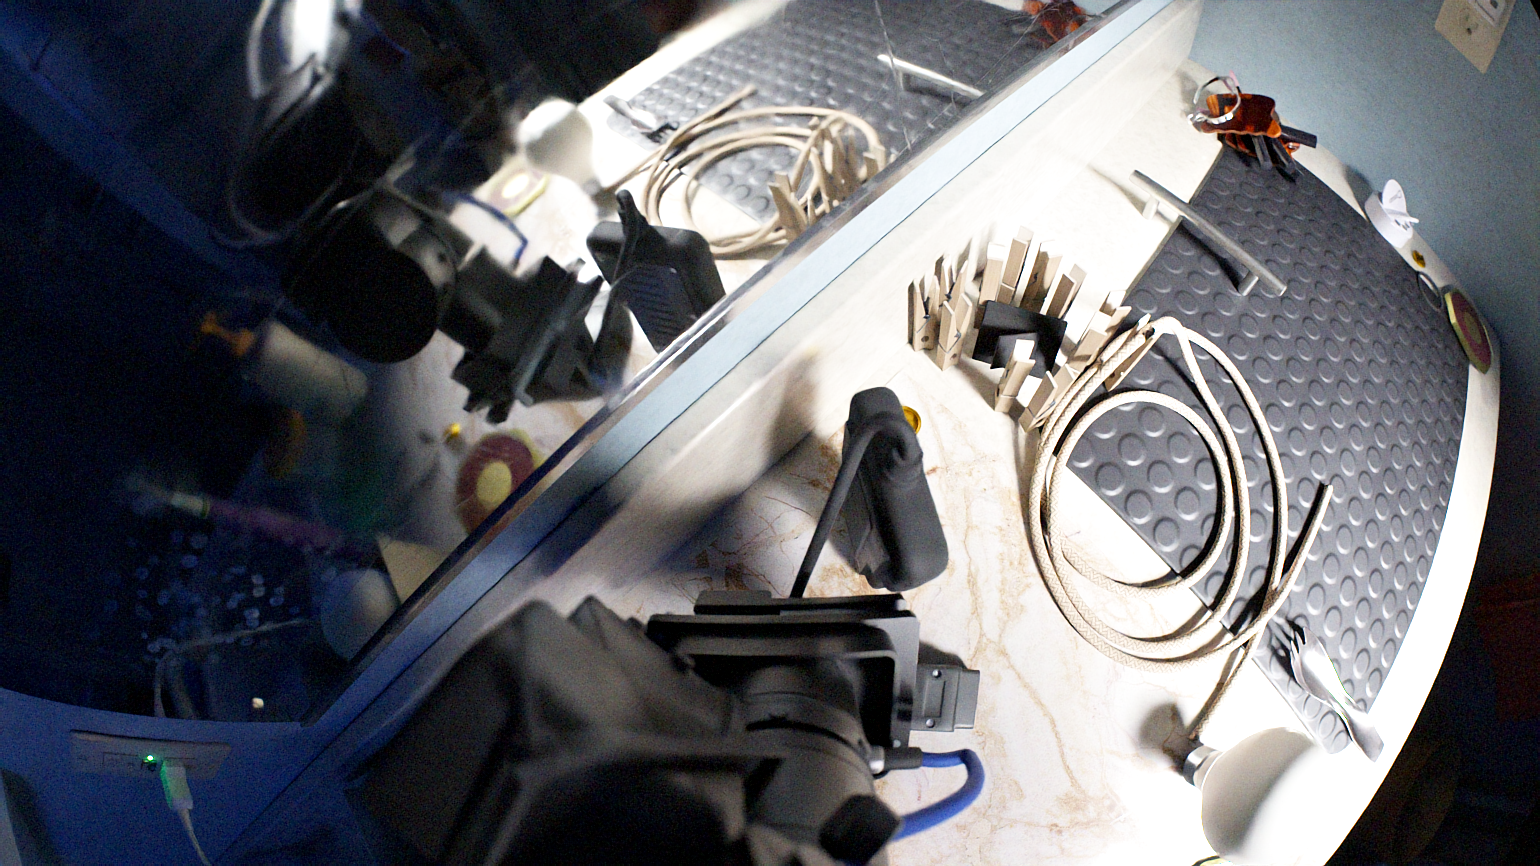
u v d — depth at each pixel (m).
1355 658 0.145
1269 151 0.274
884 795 0.230
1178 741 0.186
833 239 0.229
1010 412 0.296
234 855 0.206
